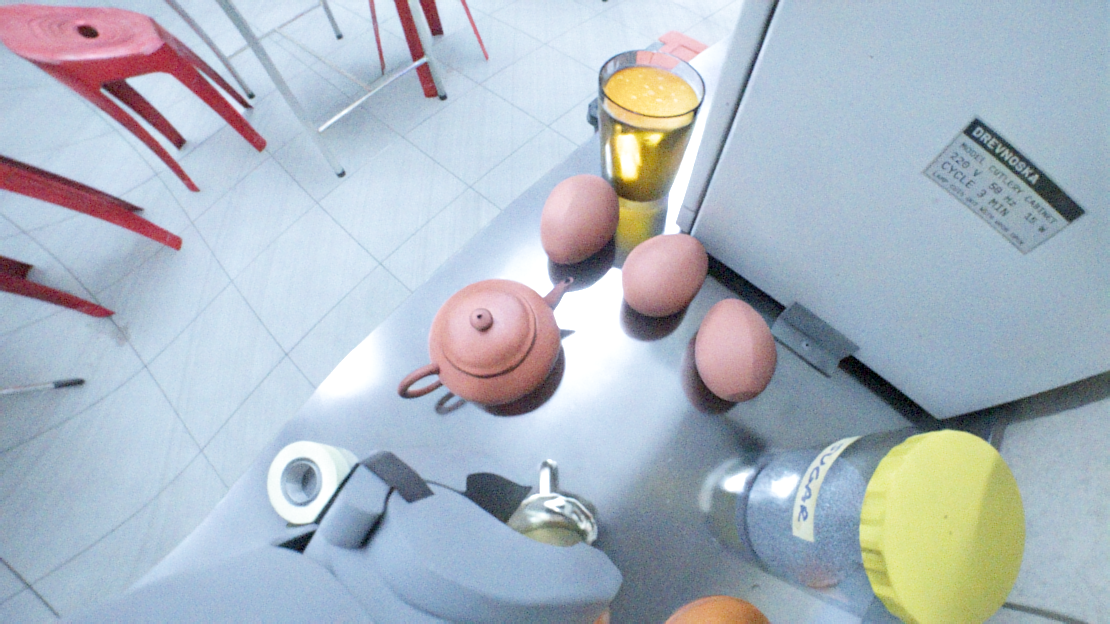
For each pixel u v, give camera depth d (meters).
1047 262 0.164
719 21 1.984
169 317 0.999
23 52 0.810
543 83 1.602
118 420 0.862
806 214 0.246
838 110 0.184
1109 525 0.152
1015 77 0.123
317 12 1.670
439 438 0.267
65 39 0.847
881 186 0.199
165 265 1.060
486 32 1.705
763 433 0.302
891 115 0.169
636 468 0.279
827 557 0.251
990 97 0.135
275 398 0.983
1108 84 0.103
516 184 1.379
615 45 1.770
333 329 1.090
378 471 0.101
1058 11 0.099
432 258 1.226
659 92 0.288
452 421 0.273
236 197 1.203
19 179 0.787
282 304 1.090
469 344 0.236
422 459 0.127
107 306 0.975
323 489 0.224
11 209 1.055
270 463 0.238
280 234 1.178
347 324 1.103
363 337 1.097
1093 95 0.108
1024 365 0.215
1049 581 0.162
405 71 1.268
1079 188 0.132
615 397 0.297
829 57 0.167
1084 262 0.150
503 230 0.339
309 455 0.230
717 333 0.273
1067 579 0.154
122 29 0.894
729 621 0.228
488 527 0.118
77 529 0.763
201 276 1.071
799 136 0.208
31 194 0.791
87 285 0.990
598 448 0.281
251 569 0.059
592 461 0.277
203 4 1.617
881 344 0.290
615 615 0.239
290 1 1.696
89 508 0.780
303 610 0.057
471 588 0.088
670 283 0.279
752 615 0.238
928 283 0.224
